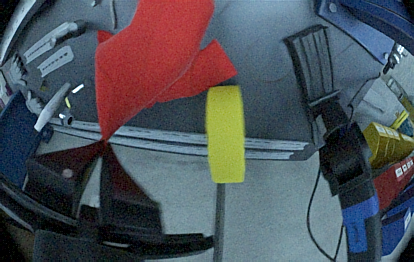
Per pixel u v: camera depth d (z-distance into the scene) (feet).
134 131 1.079
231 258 0.783
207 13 0.361
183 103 0.823
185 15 0.345
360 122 2.021
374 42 0.271
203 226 0.959
